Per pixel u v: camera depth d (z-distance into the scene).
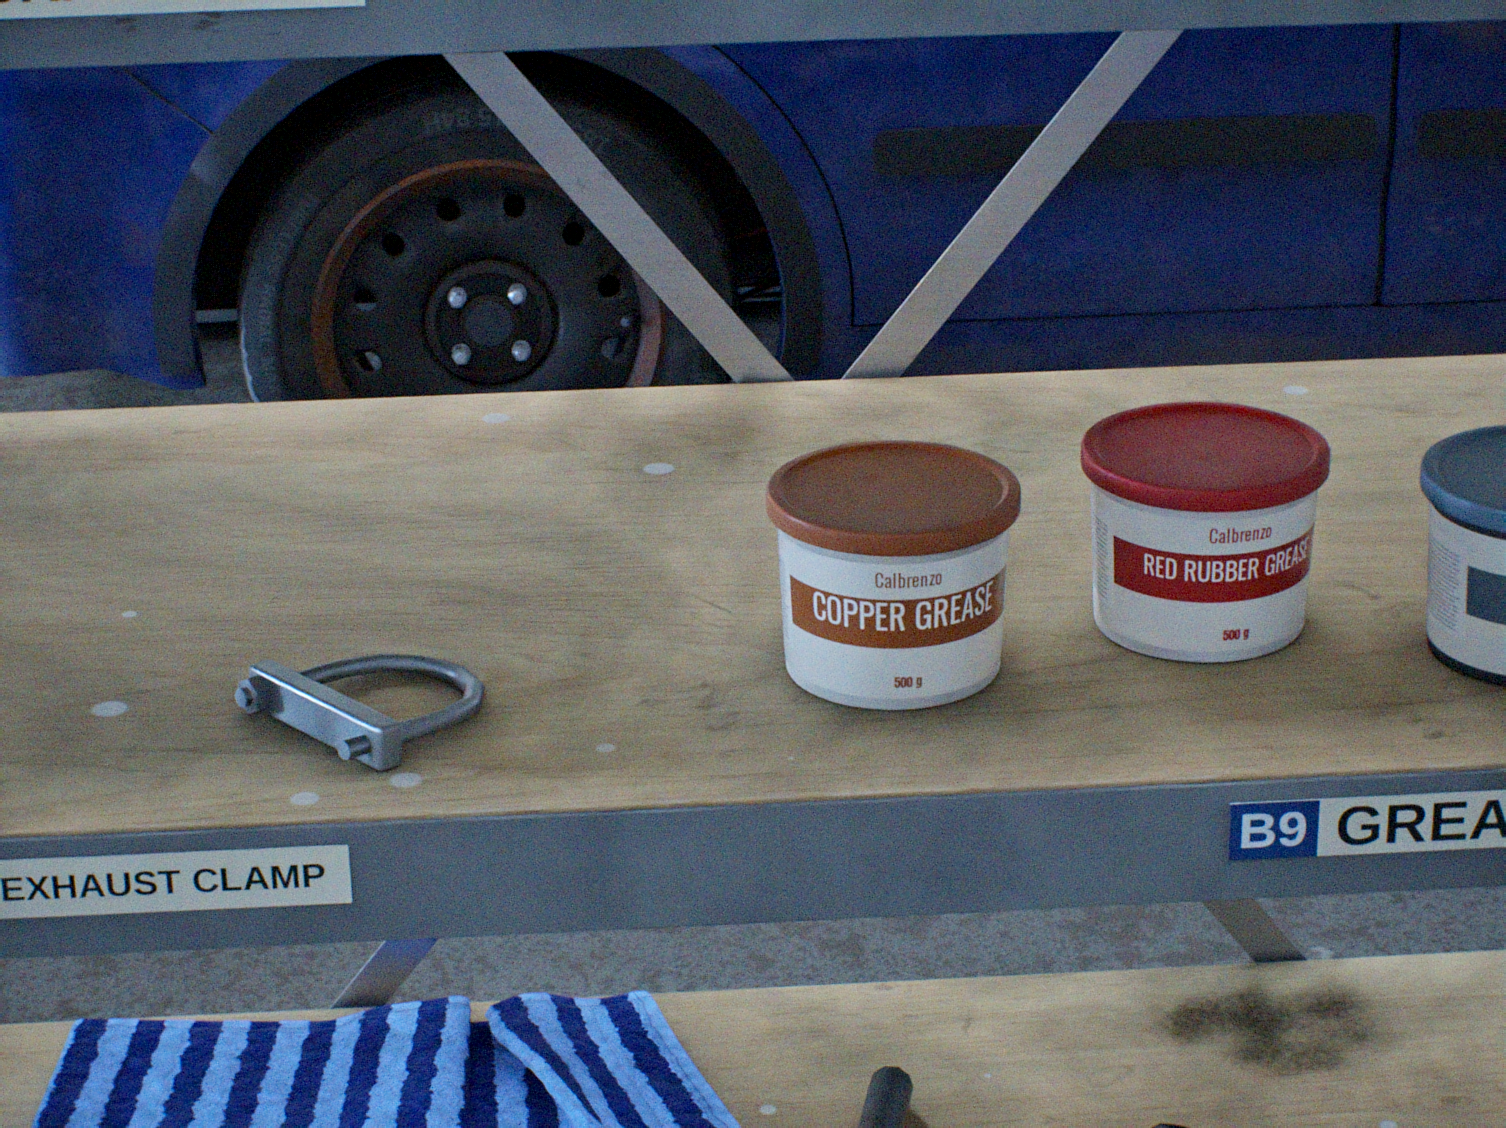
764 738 1.339
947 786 1.299
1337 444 1.611
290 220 3.982
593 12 1.168
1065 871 1.312
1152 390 1.680
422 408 1.672
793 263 4.027
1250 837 1.310
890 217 4.028
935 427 1.639
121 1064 1.763
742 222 4.278
